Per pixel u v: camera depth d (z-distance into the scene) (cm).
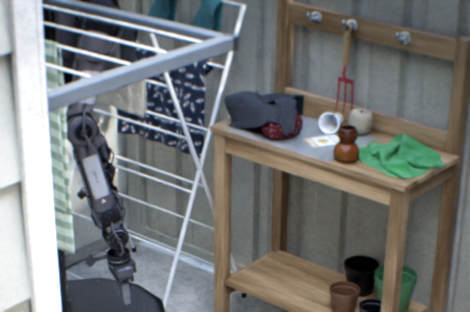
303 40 372.3
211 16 373.3
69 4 211.6
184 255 467.7
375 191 329.7
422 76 347.1
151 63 176.6
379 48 353.0
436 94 346.0
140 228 462.1
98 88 169.2
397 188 322.0
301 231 409.3
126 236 322.6
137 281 436.0
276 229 405.2
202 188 430.9
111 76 170.6
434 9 334.0
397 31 339.6
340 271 403.1
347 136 329.7
